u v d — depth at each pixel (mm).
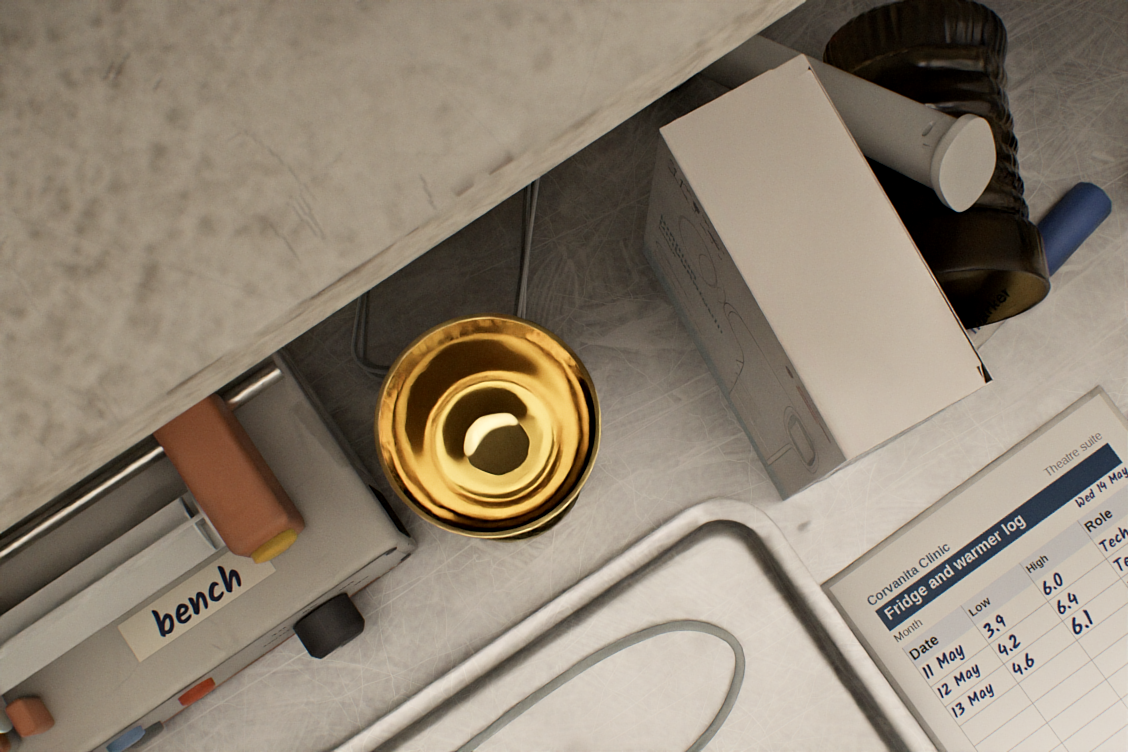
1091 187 720
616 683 706
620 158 741
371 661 710
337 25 270
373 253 266
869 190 552
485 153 267
